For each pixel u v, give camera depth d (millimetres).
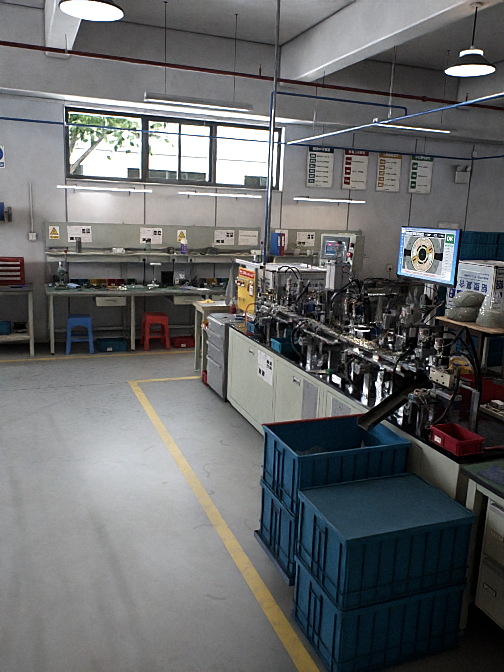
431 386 3286
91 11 3540
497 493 2267
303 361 4093
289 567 2710
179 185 7860
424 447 2746
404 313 3181
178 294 7460
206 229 8094
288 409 4178
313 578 2419
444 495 2539
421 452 2770
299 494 2511
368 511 2378
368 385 3340
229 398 5409
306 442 3044
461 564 2409
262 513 2996
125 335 7988
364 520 2306
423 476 2762
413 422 2942
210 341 5829
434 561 2349
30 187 7205
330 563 2292
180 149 7902
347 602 2225
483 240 9425
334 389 3527
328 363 3870
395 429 2959
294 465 2612
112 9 3524
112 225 7624
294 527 2643
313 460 2604
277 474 2785
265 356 4544
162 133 7470
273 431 2958
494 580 2361
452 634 2475
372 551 2218
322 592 2344
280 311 4599
